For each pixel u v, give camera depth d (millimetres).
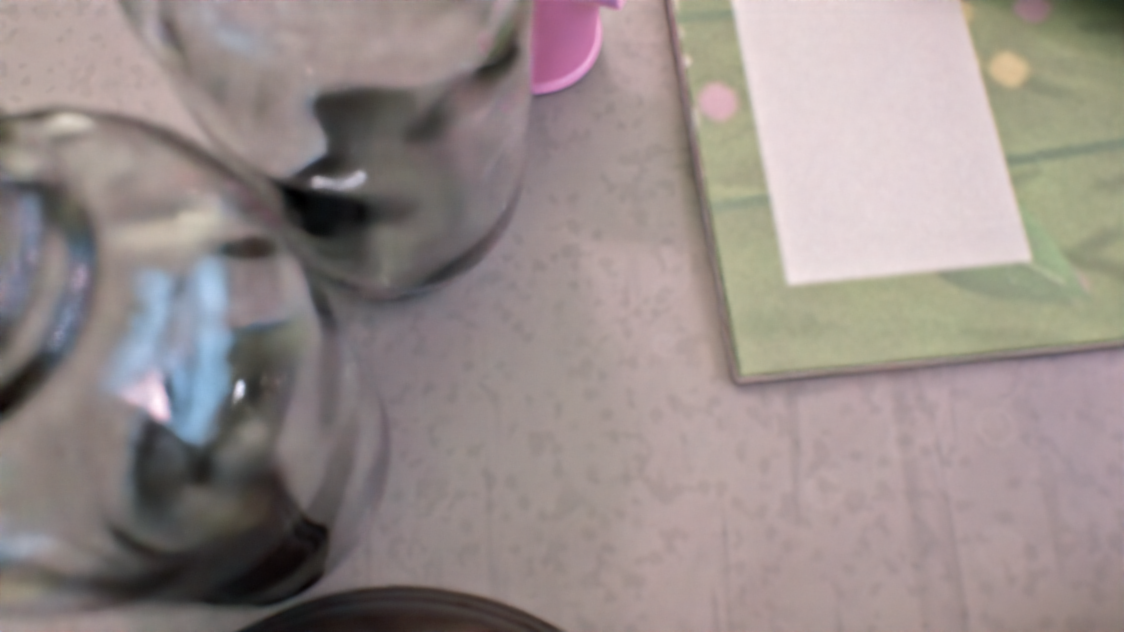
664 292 144
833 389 139
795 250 141
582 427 139
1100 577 130
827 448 136
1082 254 138
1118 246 138
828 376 139
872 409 138
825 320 138
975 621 129
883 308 138
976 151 144
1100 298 136
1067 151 143
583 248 147
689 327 142
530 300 145
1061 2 150
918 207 142
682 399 139
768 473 136
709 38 151
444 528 136
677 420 139
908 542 132
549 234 148
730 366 140
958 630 129
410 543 136
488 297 145
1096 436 135
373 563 135
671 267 145
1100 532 131
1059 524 132
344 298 147
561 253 147
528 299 145
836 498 134
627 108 153
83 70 160
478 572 134
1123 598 129
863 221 142
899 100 147
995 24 149
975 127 145
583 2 136
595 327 143
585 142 152
